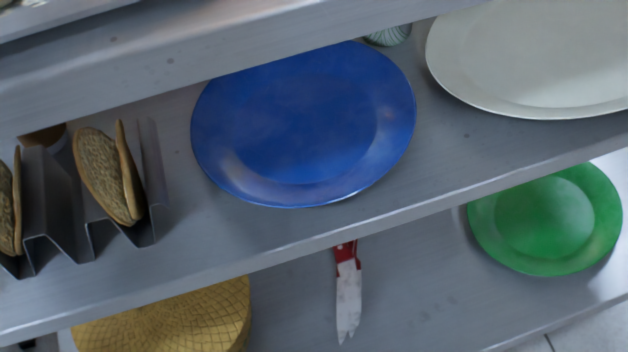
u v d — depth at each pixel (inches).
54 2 17.52
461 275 41.71
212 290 36.46
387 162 28.42
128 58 17.76
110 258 26.41
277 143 29.64
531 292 41.03
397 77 31.17
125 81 18.16
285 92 31.35
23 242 24.45
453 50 32.74
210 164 28.31
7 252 24.59
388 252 42.62
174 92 31.64
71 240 26.46
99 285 25.68
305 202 27.21
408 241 43.09
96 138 26.41
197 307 35.79
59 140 29.18
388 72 31.43
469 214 43.29
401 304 40.54
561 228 43.39
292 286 41.13
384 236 43.29
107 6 17.59
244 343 36.84
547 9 34.65
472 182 28.82
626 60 32.62
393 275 41.68
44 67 17.33
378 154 29.01
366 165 28.71
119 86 18.18
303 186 28.24
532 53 32.85
